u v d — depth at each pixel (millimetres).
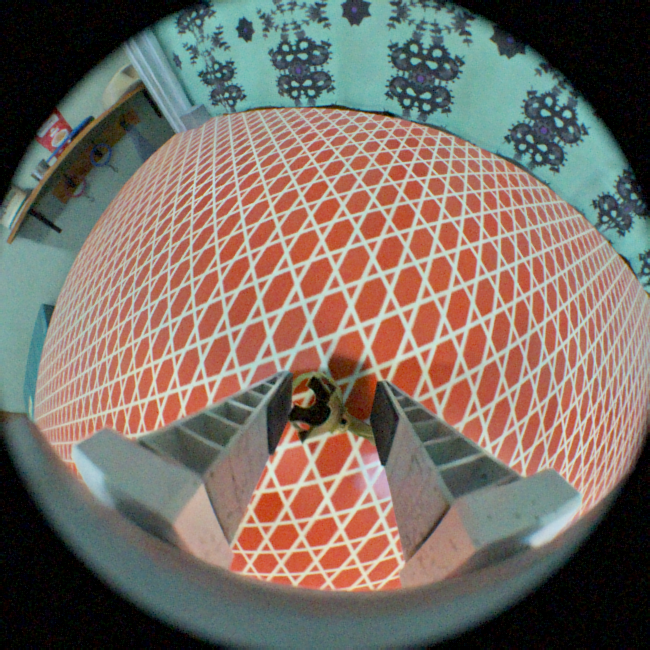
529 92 57
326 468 90
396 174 137
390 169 139
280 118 188
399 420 57
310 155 152
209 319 118
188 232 142
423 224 121
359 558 71
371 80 136
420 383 97
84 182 380
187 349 115
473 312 103
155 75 108
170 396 108
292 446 95
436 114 149
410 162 140
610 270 92
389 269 115
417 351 101
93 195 469
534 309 98
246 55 124
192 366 111
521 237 113
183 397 107
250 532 81
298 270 120
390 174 137
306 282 118
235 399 60
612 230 89
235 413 56
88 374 120
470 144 148
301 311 113
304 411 82
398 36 74
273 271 122
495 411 87
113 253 157
